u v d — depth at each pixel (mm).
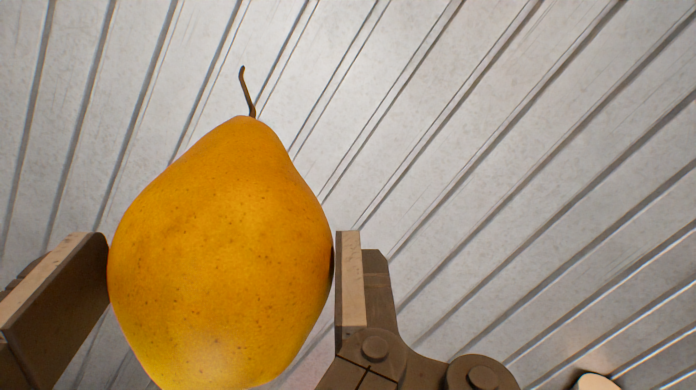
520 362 525
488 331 515
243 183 108
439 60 369
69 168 495
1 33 416
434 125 410
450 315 509
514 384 73
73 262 106
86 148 466
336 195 449
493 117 386
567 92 367
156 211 105
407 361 83
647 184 395
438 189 428
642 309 471
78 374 677
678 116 364
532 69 362
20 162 497
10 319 88
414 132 403
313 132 418
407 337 533
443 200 439
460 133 397
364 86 389
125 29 396
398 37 365
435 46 364
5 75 437
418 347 539
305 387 609
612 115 371
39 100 446
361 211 454
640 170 390
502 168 408
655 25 334
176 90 418
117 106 436
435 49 365
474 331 512
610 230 430
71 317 106
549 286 465
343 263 103
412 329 525
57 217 537
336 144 421
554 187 410
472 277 474
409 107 392
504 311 491
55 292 100
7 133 471
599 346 495
